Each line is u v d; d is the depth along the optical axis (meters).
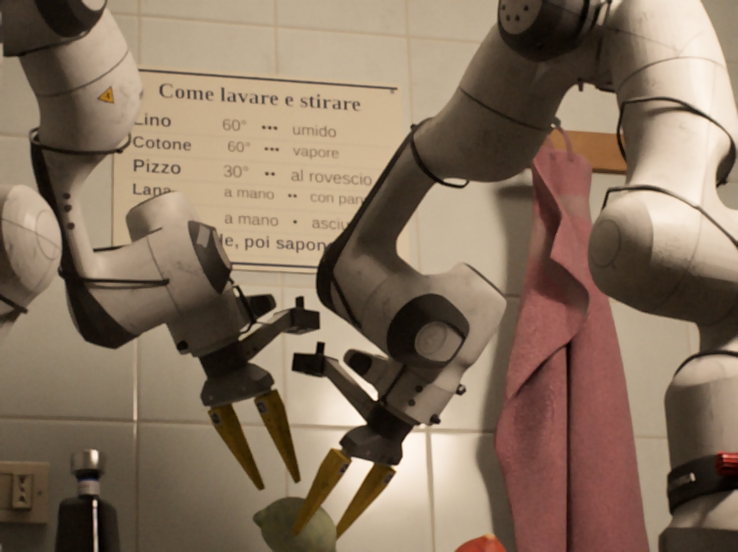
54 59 1.982
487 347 2.744
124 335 2.145
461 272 2.210
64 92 2.006
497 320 2.230
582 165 2.757
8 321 1.677
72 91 2.001
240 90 2.789
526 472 2.604
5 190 1.667
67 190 2.066
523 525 2.571
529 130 2.074
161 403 2.602
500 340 2.752
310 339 2.685
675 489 1.717
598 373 2.612
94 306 2.121
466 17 2.928
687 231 1.735
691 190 1.765
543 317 2.646
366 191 2.779
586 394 2.604
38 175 2.061
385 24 2.891
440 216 2.799
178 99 2.761
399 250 2.759
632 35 1.886
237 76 2.796
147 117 2.740
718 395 1.714
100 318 2.124
